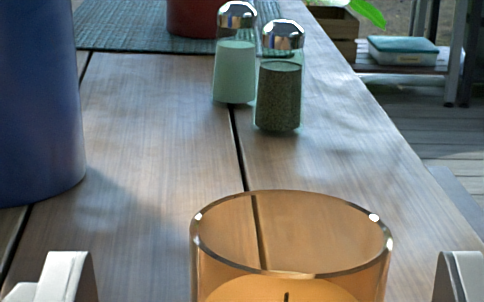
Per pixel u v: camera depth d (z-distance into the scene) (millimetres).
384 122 704
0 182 501
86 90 747
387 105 3334
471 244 494
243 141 642
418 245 489
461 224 519
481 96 3518
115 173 569
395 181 581
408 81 3684
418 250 483
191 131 658
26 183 509
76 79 539
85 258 147
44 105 507
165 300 417
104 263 450
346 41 3497
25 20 486
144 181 558
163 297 420
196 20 932
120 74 802
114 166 581
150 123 671
